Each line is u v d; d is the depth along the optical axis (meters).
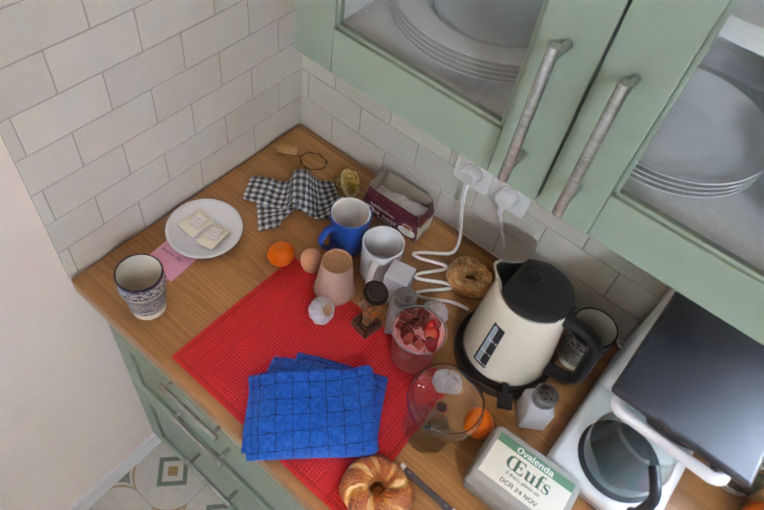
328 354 1.157
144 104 1.097
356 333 1.189
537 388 1.056
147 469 1.885
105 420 1.620
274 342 1.162
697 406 0.823
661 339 0.876
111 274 1.217
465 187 1.232
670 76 0.509
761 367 0.864
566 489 0.990
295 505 1.207
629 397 0.822
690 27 0.479
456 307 1.249
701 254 0.585
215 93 1.223
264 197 1.355
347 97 1.356
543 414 1.064
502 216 1.256
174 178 1.275
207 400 1.088
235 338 1.159
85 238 1.174
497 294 1.035
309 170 1.428
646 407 0.816
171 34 1.056
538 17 0.558
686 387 0.837
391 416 1.100
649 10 0.491
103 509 1.811
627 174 0.590
